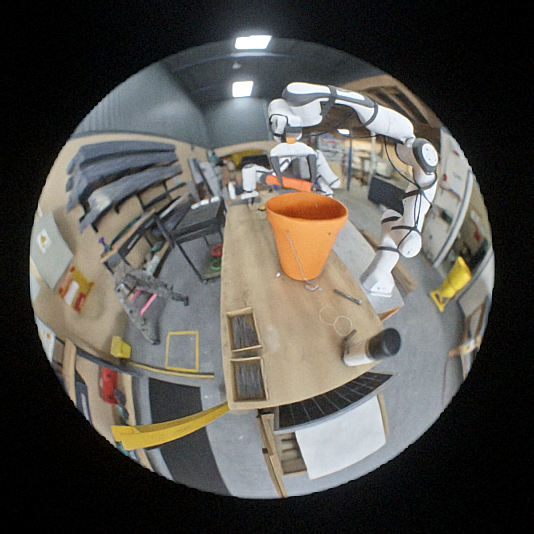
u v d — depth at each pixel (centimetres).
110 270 104.4
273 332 38.4
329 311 39.9
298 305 43.6
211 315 125.1
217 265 156.7
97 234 83.8
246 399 24.0
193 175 309.5
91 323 56.2
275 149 28.5
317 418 27.3
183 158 373.1
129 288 138.3
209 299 139.1
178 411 53.1
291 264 44.8
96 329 61.2
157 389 65.2
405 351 58.4
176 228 103.8
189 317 125.1
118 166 64.3
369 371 48.3
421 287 93.5
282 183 33.1
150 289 93.8
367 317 34.9
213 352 98.3
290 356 32.4
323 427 29.2
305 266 42.7
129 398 37.3
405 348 60.4
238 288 52.0
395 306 43.0
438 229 78.6
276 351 34.1
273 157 29.7
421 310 75.5
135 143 76.0
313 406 38.7
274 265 58.0
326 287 46.6
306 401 46.5
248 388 25.4
